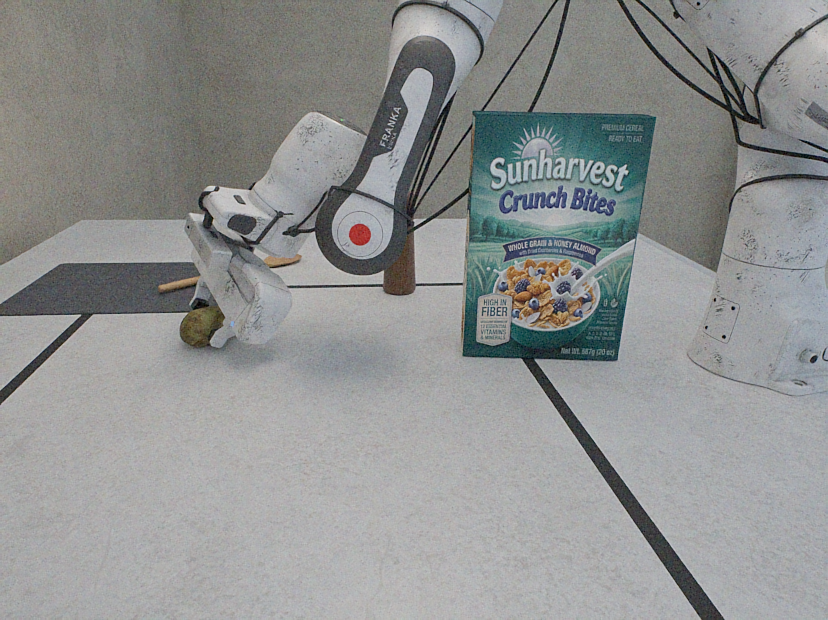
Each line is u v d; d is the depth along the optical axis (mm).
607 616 417
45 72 1529
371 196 647
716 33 657
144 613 411
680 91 3289
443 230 1464
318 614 413
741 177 731
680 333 891
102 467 561
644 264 1225
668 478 563
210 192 716
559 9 3071
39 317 896
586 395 708
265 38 2969
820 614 423
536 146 699
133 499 520
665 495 540
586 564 461
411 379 737
